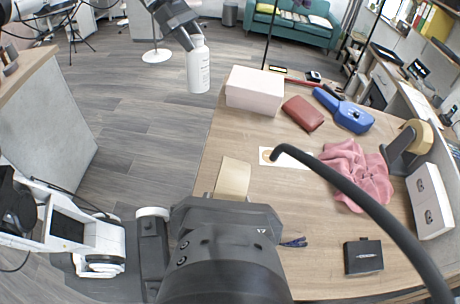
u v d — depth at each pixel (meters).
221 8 3.129
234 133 0.518
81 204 1.226
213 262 0.103
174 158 1.526
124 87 1.988
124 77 2.097
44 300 0.775
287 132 0.537
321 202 0.423
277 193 0.430
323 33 2.538
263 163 0.471
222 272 0.095
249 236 0.133
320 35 2.585
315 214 0.406
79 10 2.298
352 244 0.351
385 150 0.503
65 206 0.437
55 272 0.912
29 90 0.733
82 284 0.796
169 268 0.117
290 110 0.556
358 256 0.336
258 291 0.084
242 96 0.531
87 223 0.531
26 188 0.358
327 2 2.517
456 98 0.975
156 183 1.393
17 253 0.896
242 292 0.082
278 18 2.534
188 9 0.417
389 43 1.911
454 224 0.267
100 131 1.619
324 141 0.531
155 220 1.035
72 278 0.800
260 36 2.996
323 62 2.709
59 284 0.874
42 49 0.814
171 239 1.180
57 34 3.103
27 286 0.787
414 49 1.467
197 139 1.649
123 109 1.793
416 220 0.363
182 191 1.378
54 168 1.032
